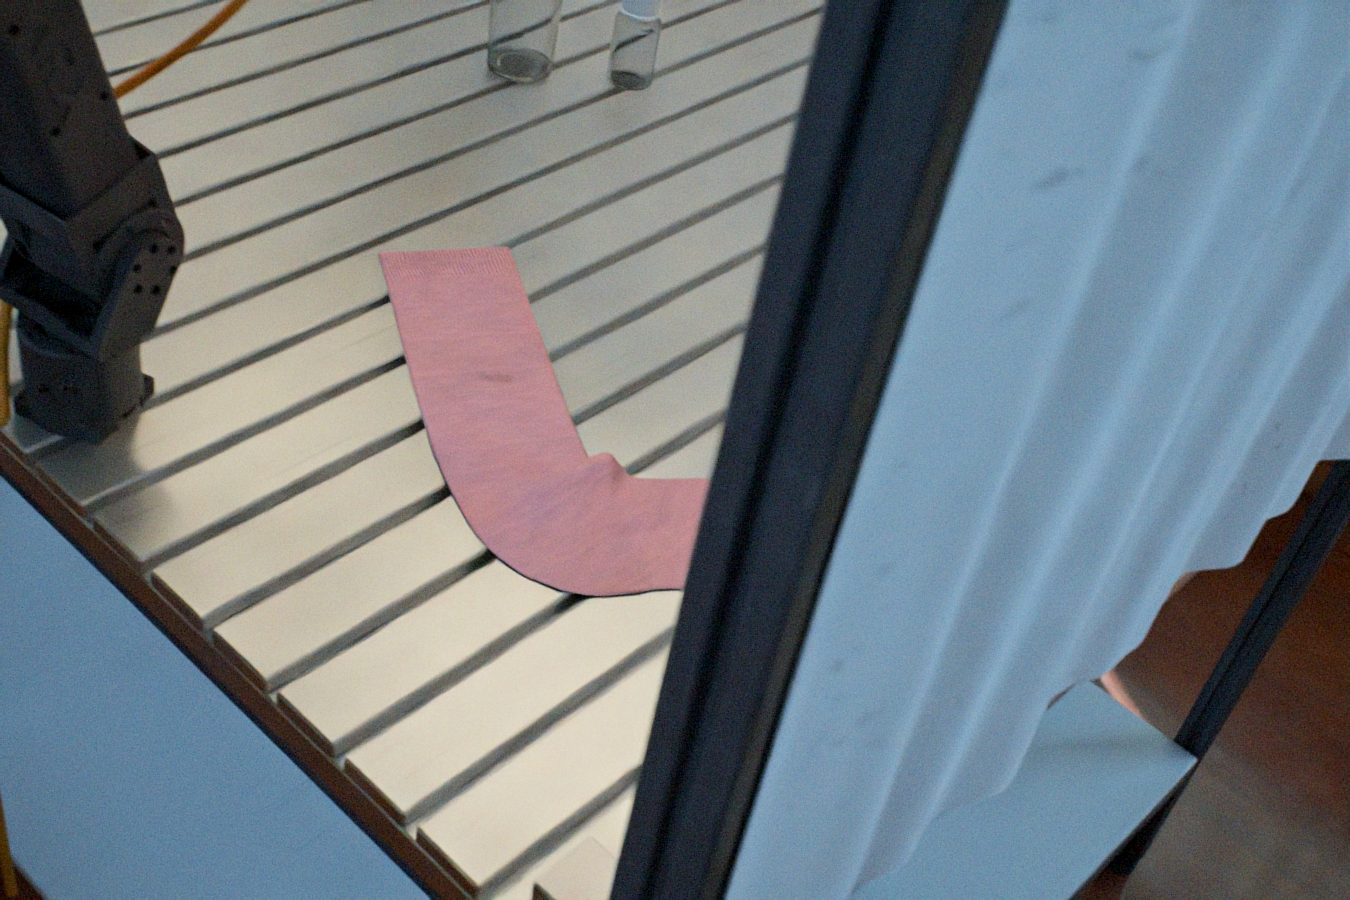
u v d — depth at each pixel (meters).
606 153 1.213
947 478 0.508
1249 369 0.748
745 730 0.555
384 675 0.826
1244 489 0.933
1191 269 0.587
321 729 0.797
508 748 0.813
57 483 0.890
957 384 0.472
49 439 0.911
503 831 0.770
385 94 1.225
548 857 0.765
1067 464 0.607
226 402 0.954
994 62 0.379
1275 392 0.806
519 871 0.770
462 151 1.194
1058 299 0.478
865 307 0.437
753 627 0.529
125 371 0.903
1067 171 0.437
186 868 1.456
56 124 0.782
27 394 0.909
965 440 0.500
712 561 0.529
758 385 0.479
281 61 1.235
